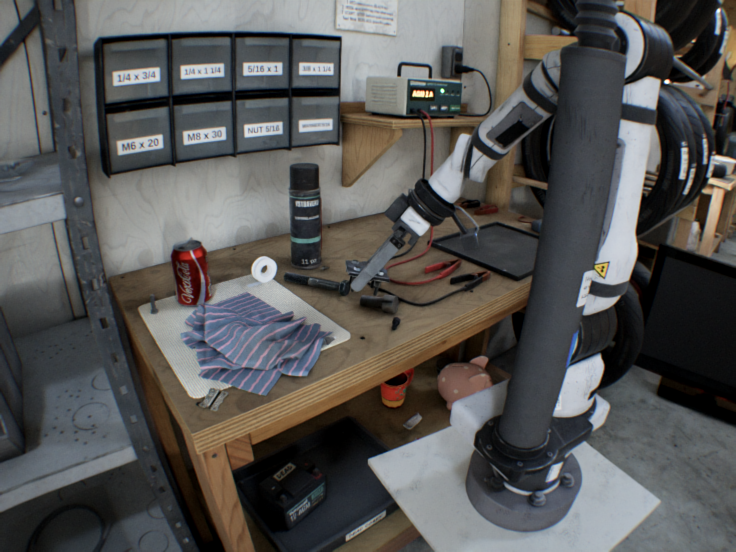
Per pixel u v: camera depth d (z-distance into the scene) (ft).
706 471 4.655
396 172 4.381
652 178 6.501
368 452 4.222
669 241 8.687
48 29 1.070
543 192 5.330
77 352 2.372
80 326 2.644
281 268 3.090
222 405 1.775
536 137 5.233
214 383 1.887
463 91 4.614
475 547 1.679
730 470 4.617
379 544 3.260
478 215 4.464
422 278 3.019
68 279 2.650
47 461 1.577
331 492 3.737
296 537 3.258
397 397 4.775
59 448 1.661
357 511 3.553
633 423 5.691
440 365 5.411
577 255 1.095
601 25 0.887
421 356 2.628
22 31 1.929
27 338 2.435
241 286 2.783
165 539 2.434
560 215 1.082
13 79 2.007
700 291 5.710
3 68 1.956
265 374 1.975
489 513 1.790
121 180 2.709
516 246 3.635
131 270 2.967
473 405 1.684
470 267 3.222
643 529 4.002
